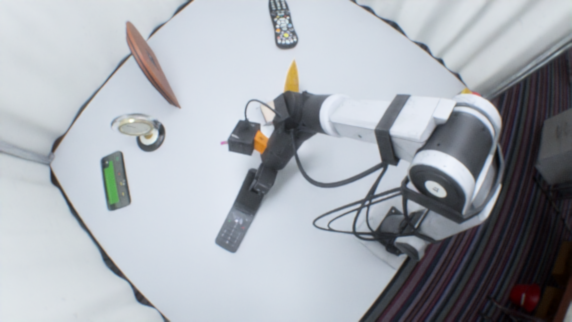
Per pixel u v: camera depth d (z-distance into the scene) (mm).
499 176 172
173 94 591
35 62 377
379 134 217
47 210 443
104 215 536
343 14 685
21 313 185
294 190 561
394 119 210
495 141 174
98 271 459
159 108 604
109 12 482
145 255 518
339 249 531
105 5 456
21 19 279
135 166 568
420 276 1315
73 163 566
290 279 514
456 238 1368
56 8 345
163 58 642
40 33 344
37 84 420
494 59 494
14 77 342
